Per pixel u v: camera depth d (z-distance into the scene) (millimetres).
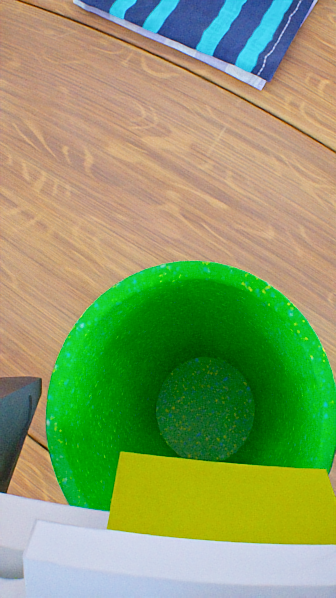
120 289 152
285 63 265
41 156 275
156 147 267
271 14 261
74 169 271
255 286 147
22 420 138
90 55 281
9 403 121
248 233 255
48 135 276
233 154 262
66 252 266
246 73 262
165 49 275
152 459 66
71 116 276
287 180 256
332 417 139
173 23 266
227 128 264
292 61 265
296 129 261
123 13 270
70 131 275
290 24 260
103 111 274
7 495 70
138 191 265
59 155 274
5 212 273
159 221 262
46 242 268
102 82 277
